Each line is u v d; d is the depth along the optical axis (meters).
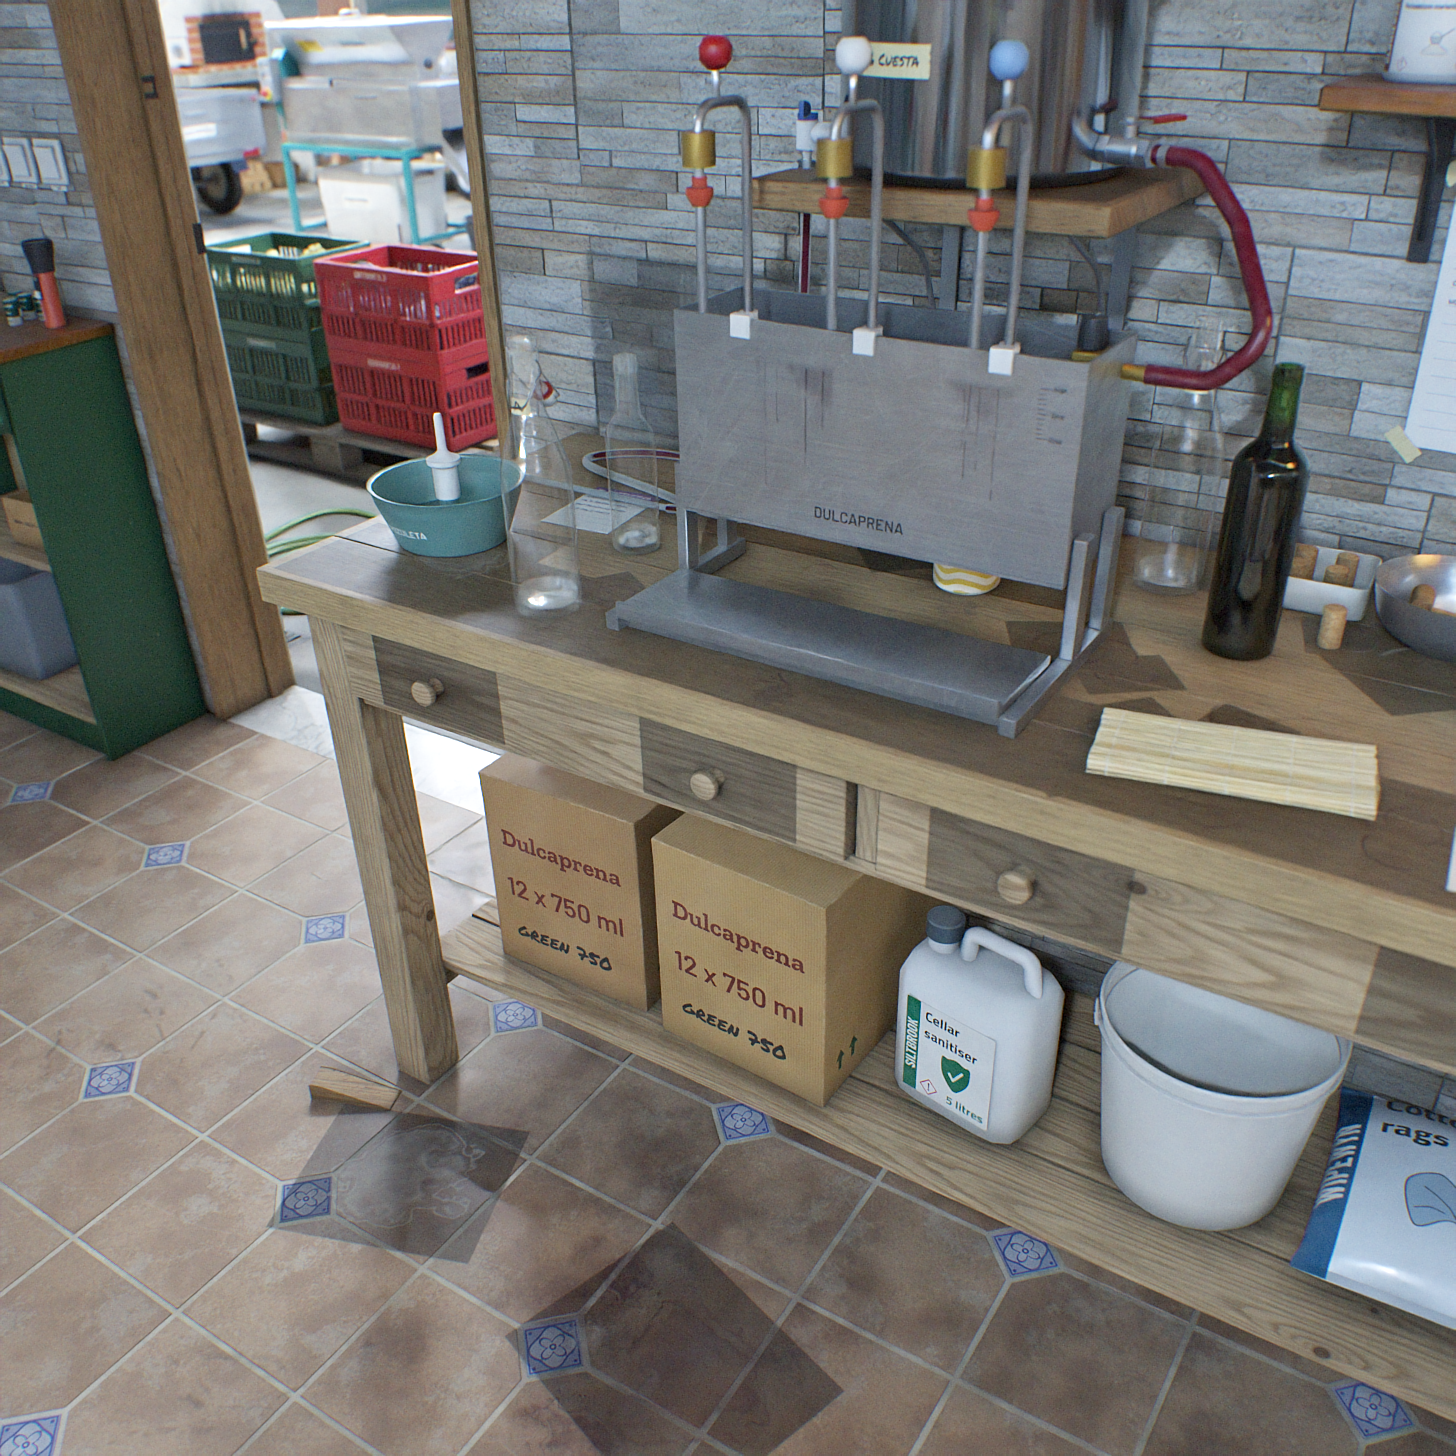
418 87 7.013
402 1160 1.966
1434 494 1.523
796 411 1.404
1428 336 1.445
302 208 9.576
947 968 1.663
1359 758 1.219
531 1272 1.796
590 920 1.900
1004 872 1.282
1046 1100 1.731
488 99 1.964
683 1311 1.741
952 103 1.286
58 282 2.720
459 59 1.947
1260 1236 1.584
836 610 1.467
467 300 4.191
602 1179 1.929
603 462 2.002
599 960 1.933
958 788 1.234
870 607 1.545
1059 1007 1.651
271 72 7.373
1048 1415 1.608
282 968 2.344
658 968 1.927
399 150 7.131
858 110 1.192
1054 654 1.433
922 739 1.284
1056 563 1.322
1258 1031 1.686
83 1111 2.057
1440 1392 1.403
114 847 2.673
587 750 1.527
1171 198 1.387
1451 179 1.367
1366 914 1.073
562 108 1.904
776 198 1.418
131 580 2.878
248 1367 1.678
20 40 2.460
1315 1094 1.465
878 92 1.326
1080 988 2.116
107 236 2.557
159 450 2.778
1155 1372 1.654
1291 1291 1.517
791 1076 1.777
